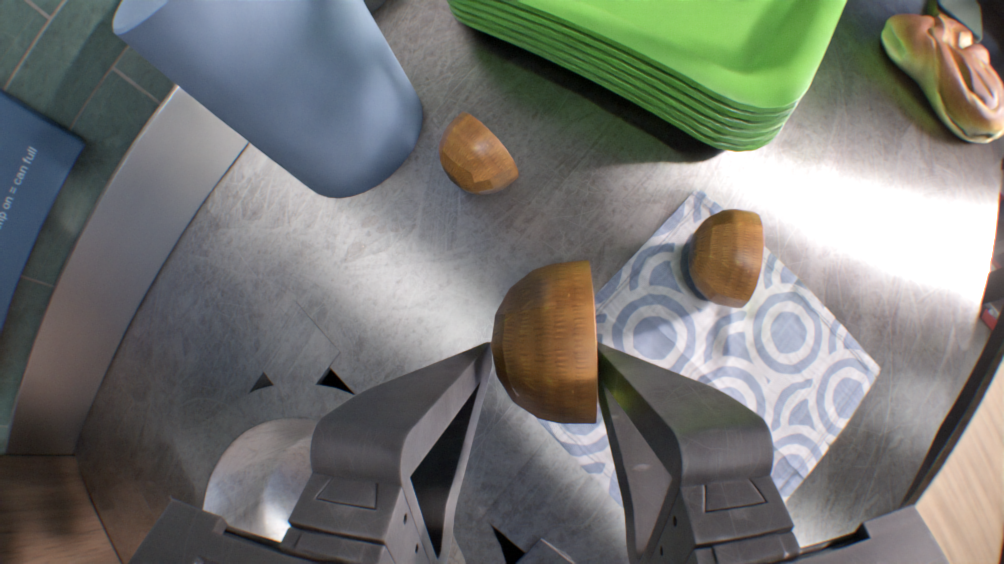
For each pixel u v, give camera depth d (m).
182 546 0.051
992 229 0.190
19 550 0.158
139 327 0.319
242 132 0.211
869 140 0.234
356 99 0.224
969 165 0.207
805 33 0.197
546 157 0.278
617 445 0.106
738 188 0.246
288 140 0.219
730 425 0.066
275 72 0.173
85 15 0.157
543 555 0.208
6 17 0.105
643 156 0.265
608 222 0.257
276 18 0.151
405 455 0.070
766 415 0.205
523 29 0.270
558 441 0.226
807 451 0.193
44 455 0.266
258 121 0.198
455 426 0.114
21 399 0.221
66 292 0.242
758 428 0.064
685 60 0.205
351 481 0.068
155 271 0.324
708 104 0.212
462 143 0.231
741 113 0.202
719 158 0.254
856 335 0.205
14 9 0.107
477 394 0.124
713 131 0.230
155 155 0.267
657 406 0.079
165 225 0.311
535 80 0.298
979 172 0.203
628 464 0.099
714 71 0.200
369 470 0.068
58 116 0.178
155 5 0.110
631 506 0.091
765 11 0.226
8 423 0.214
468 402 0.121
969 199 0.202
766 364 0.213
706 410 0.074
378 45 0.227
